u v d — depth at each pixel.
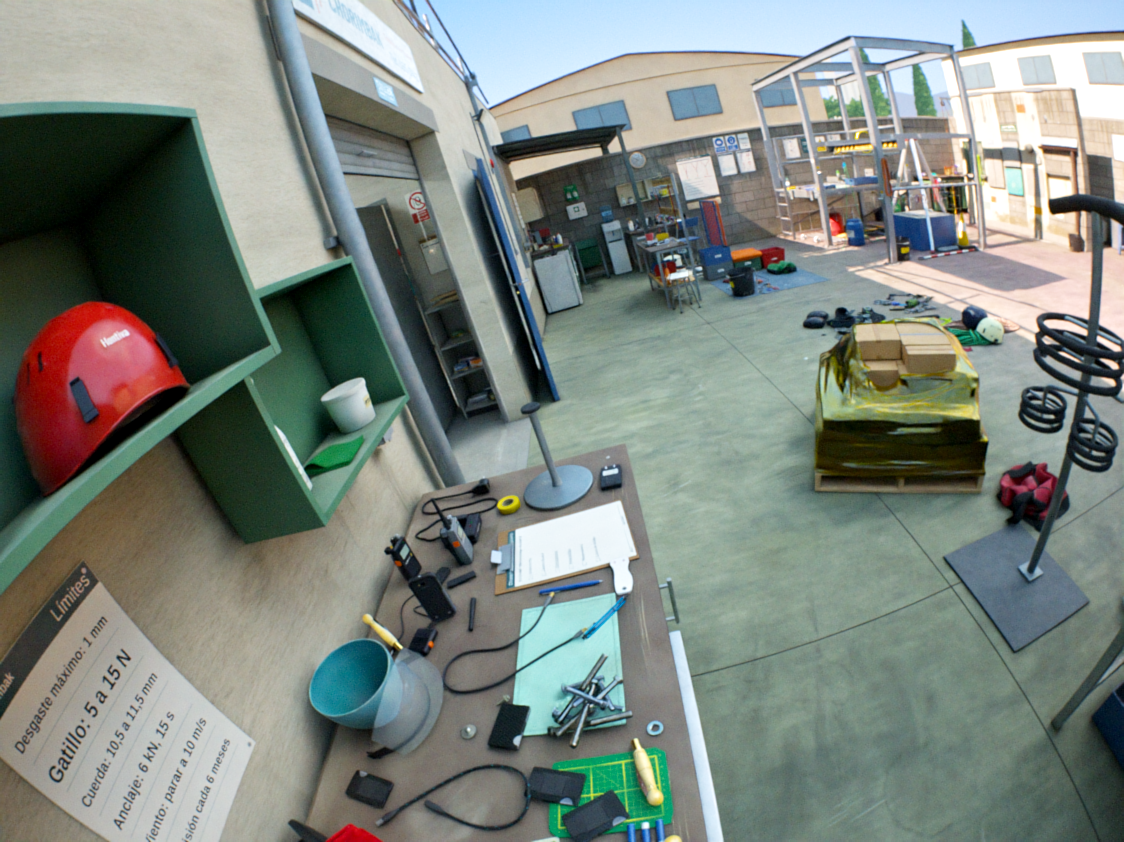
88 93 0.398
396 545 1.118
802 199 8.099
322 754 0.741
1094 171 3.609
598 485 1.305
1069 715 0.709
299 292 1.015
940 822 0.761
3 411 0.300
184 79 0.651
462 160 3.703
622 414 3.562
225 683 0.594
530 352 4.742
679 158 7.860
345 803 0.627
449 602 0.988
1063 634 0.987
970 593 1.359
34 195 0.266
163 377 0.365
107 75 0.430
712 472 2.619
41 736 0.244
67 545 0.390
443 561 1.198
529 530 1.207
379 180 3.692
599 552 1.061
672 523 2.355
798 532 2.013
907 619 1.411
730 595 1.846
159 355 0.367
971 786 0.797
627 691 0.734
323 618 0.912
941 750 0.950
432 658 0.911
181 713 0.481
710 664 1.593
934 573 1.518
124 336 0.323
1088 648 0.876
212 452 0.642
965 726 0.968
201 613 0.601
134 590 0.485
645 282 7.389
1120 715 0.552
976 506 1.683
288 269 1.069
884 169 4.474
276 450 0.640
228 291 0.492
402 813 0.602
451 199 3.191
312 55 1.254
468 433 4.088
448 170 3.102
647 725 0.666
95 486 0.252
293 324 1.011
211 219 0.447
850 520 1.952
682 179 8.033
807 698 1.329
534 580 1.040
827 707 1.269
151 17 0.493
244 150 0.899
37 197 0.275
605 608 0.909
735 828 1.032
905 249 5.066
